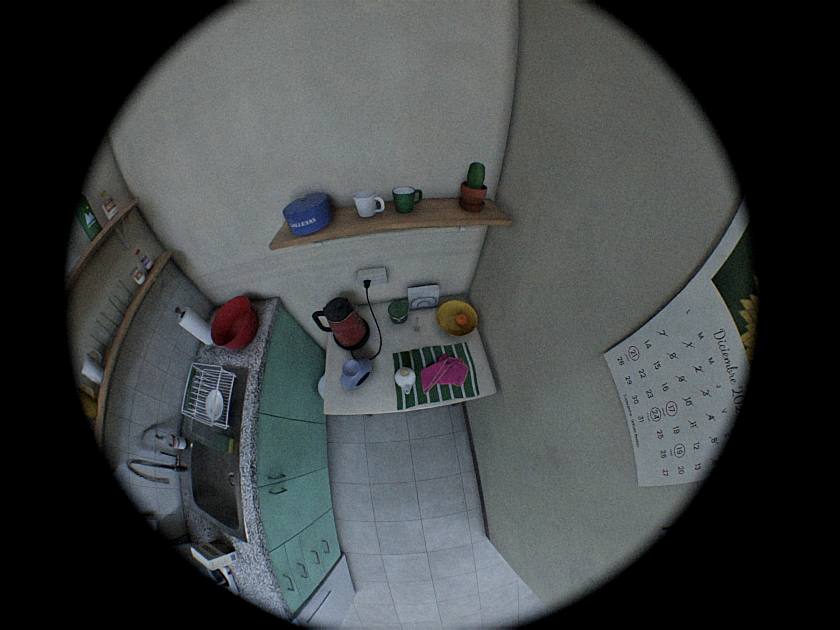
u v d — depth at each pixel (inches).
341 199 21.55
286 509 15.56
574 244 12.16
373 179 20.22
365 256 29.64
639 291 6.62
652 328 5.52
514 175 17.96
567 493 8.88
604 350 9.63
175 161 8.50
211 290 28.23
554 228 14.18
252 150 13.32
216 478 13.26
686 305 3.10
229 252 23.06
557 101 7.76
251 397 20.92
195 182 12.48
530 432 18.41
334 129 14.56
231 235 20.94
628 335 7.51
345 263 30.13
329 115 13.17
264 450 19.02
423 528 27.37
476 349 32.62
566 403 13.20
